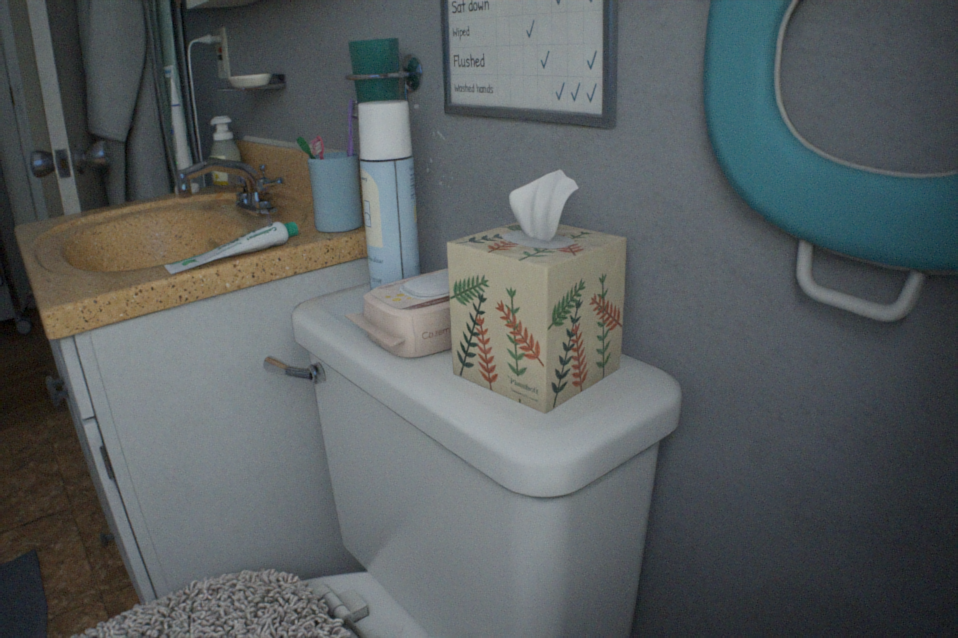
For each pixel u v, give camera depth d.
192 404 0.864
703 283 0.609
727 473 0.643
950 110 0.402
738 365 0.602
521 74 0.708
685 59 0.556
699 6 0.529
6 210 2.760
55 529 1.518
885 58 0.426
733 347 0.601
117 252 1.165
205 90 1.545
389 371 0.643
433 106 0.854
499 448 0.522
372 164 0.740
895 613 0.526
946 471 0.466
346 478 0.835
